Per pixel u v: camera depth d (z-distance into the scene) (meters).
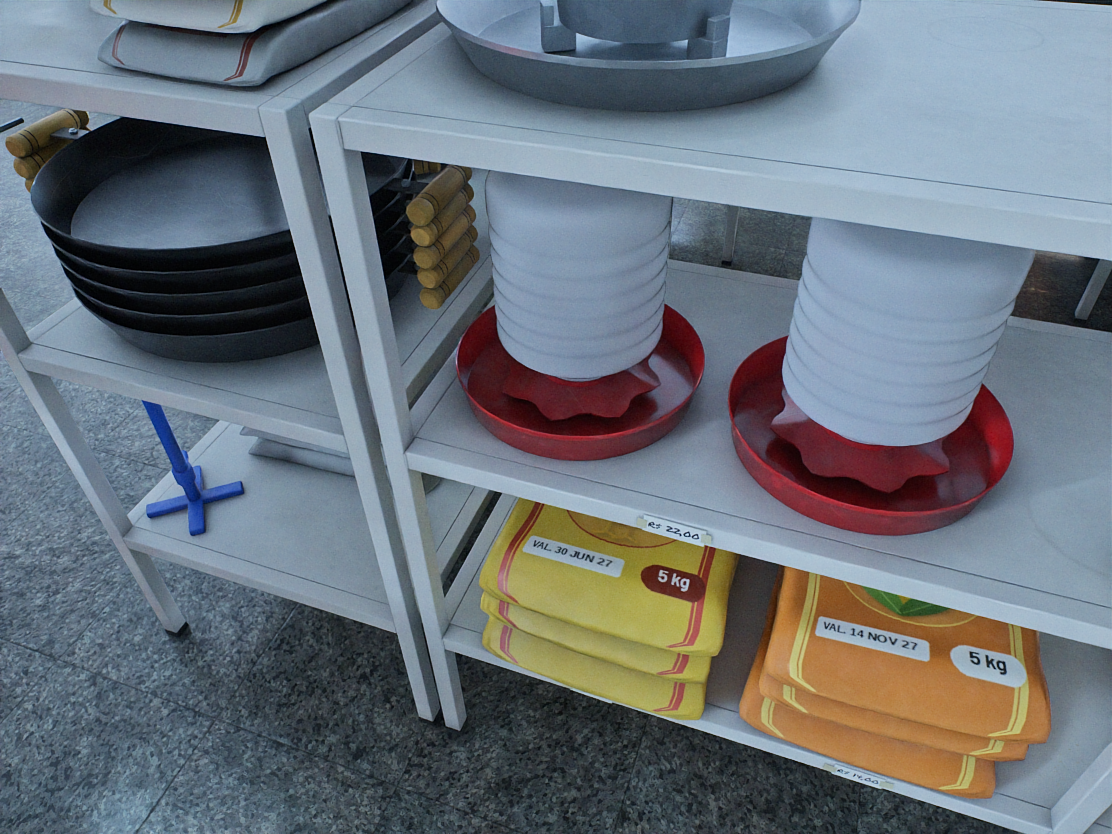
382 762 1.219
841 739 0.937
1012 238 0.504
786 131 0.582
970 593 0.706
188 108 0.659
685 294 1.053
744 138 0.575
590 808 1.164
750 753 1.218
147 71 0.683
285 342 0.931
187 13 0.650
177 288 0.861
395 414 0.815
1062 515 0.768
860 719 0.899
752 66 0.582
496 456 0.842
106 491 1.167
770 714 0.960
